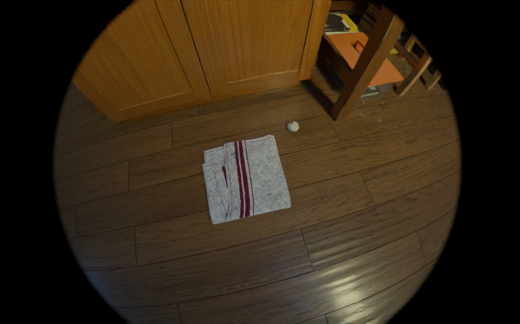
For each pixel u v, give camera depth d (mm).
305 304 467
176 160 642
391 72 637
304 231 544
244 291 485
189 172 624
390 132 671
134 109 602
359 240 528
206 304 471
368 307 453
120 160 648
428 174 601
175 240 540
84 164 645
